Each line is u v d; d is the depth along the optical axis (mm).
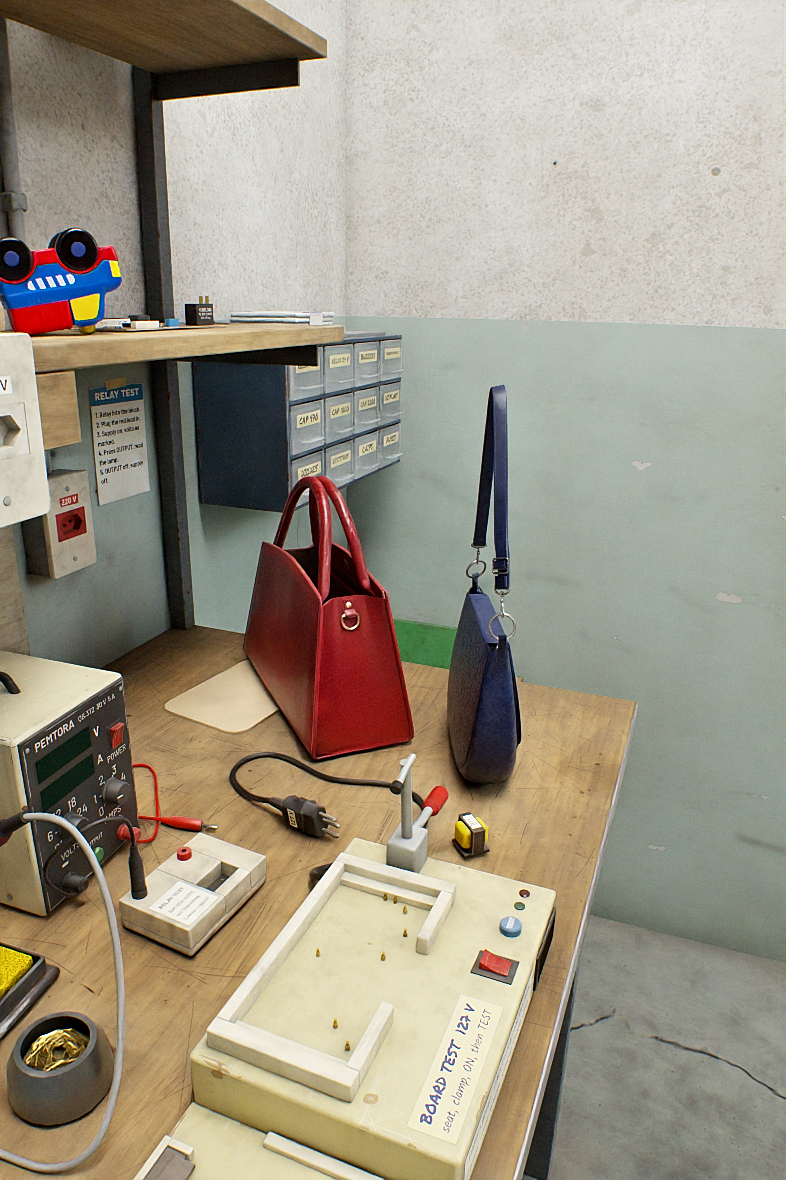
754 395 1424
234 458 1216
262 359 1053
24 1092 472
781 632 1529
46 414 582
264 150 1295
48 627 998
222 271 1237
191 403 1211
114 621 1114
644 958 1748
